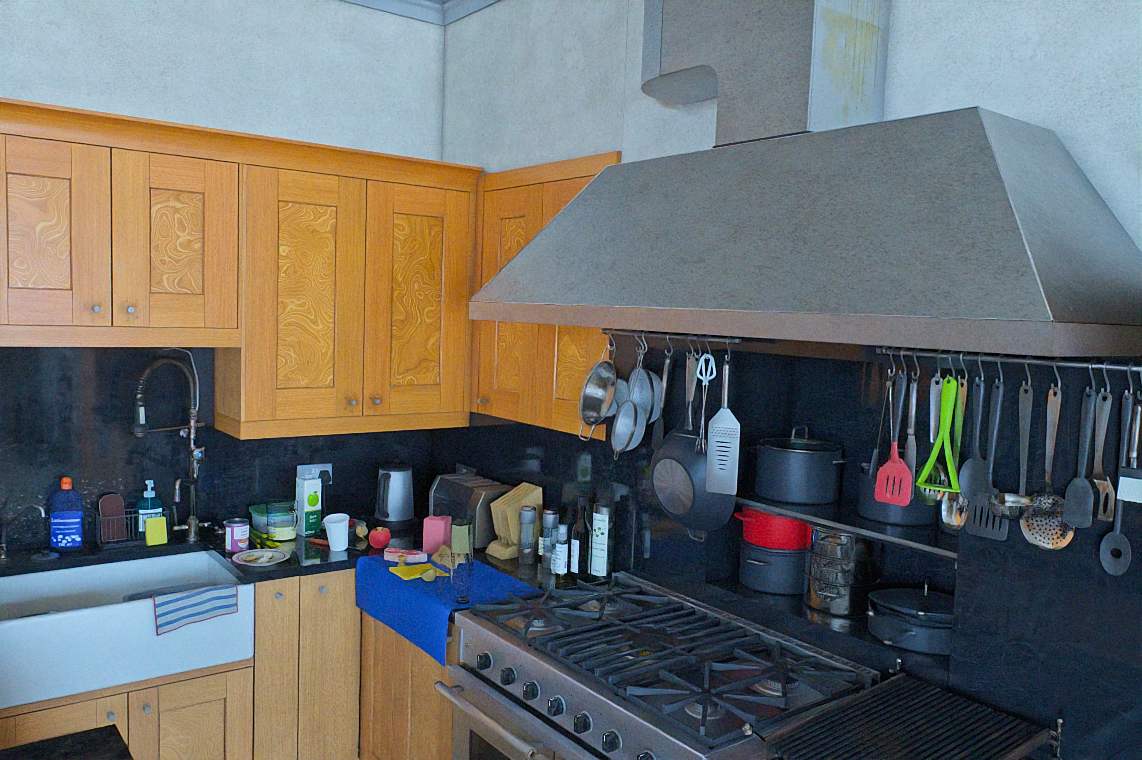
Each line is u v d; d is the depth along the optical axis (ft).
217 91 10.943
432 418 11.895
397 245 11.377
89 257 9.278
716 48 7.338
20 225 8.907
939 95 6.782
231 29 10.975
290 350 10.667
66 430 10.232
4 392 9.834
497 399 11.680
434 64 12.655
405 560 10.123
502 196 11.480
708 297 6.258
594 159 9.979
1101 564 5.883
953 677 6.725
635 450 9.538
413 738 9.498
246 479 11.522
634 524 9.577
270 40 11.267
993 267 4.774
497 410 11.686
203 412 11.125
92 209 9.254
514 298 8.138
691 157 7.456
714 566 8.833
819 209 5.991
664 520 9.203
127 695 9.001
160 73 10.543
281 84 11.399
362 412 11.288
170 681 9.192
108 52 10.198
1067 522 5.774
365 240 11.106
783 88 6.803
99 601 10.058
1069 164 5.905
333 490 12.253
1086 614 5.964
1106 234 5.531
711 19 7.375
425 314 11.705
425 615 8.976
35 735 8.490
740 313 5.954
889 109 7.120
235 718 9.636
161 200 9.665
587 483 10.208
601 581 9.530
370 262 11.152
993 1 6.438
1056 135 6.105
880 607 7.457
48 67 9.861
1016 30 6.312
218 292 10.085
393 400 11.514
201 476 11.180
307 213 10.641
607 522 9.643
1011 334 4.522
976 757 5.647
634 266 7.108
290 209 10.514
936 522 7.700
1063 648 6.087
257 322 10.378
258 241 10.301
